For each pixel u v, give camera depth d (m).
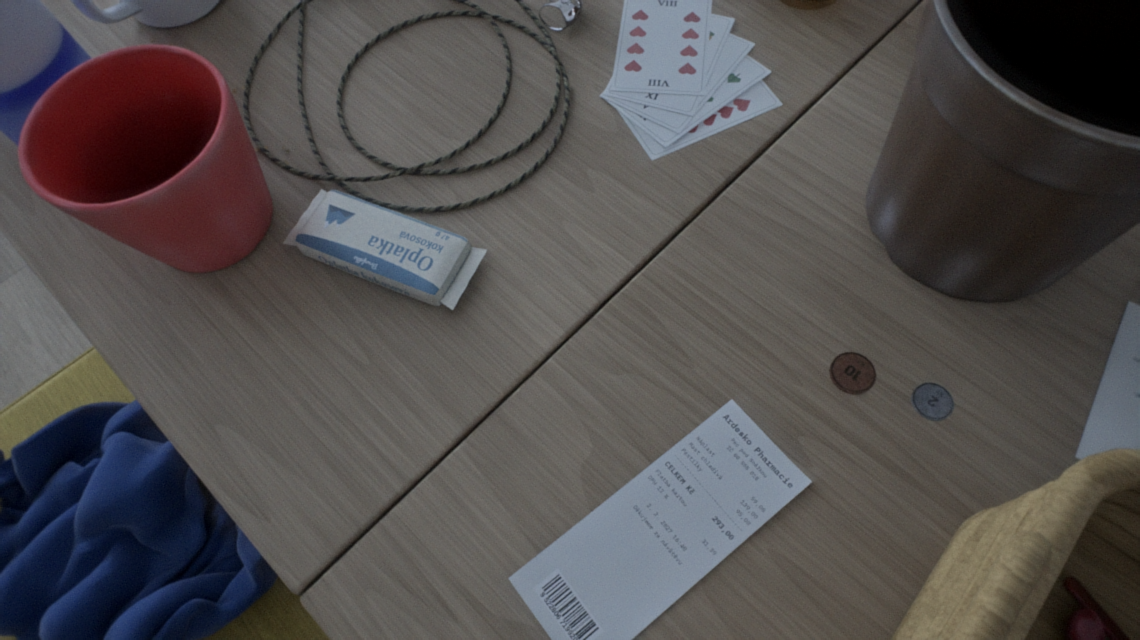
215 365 0.422
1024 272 0.379
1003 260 0.372
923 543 0.361
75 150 0.407
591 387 0.406
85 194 0.407
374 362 0.419
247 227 0.433
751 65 0.503
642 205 0.458
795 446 0.386
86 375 0.737
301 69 0.520
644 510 0.373
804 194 0.457
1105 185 0.299
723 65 0.503
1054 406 0.389
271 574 0.616
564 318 0.426
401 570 0.367
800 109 0.488
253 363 0.422
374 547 0.372
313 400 0.410
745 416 0.393
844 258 0.435
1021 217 0.338
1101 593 0.340
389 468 0.390
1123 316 0.410
